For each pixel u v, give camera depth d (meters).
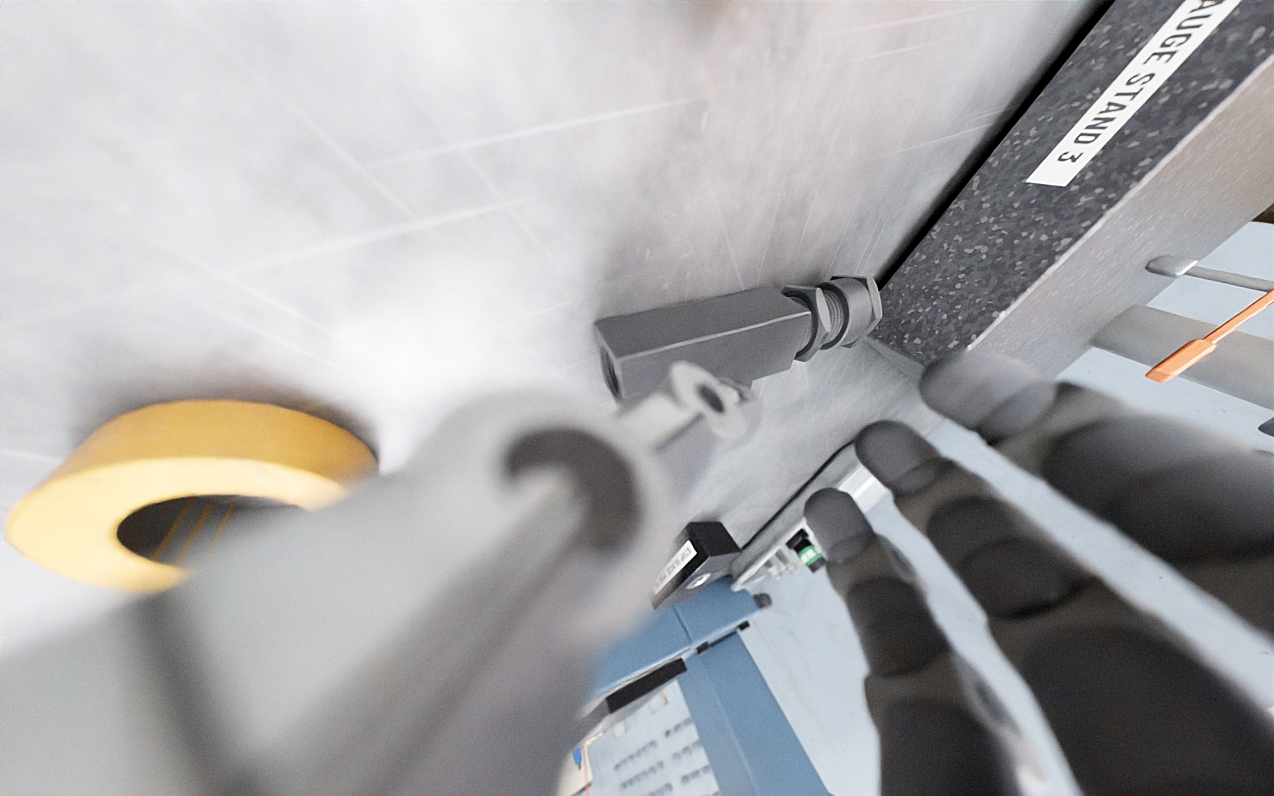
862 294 0.123
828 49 0.085
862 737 0.484
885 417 0.312
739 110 0.085
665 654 0.324
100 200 0.052
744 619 0.414
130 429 0.066
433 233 0.074
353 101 0.057
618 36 0.067
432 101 0.061
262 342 0.073
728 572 0.450
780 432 0.227
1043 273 0.114
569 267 0.092
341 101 0.057
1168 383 0.310
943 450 0.435
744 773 0.327
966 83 0.111
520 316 0.094
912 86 0.103
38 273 0.054
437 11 0.055
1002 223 0.123
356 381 0.086
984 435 0.060
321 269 0.069
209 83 0.050
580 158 0.077
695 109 0.081
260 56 0.051
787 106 0.090
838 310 0.123
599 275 0.097
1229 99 0.090
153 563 0.074
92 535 0.065
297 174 0.060
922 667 0.055
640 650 0.315
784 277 0.132
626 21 0.066
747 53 0.078
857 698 0.493
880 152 0.113
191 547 0.081
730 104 0.083
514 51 0.062
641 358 0.094
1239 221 0.196
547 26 0.061
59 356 0.061
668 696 0.818
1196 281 0.302
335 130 0.058
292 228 0.064
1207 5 0.093
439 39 0.057
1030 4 0.102
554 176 0.077
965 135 0.126
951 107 0.114
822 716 0.530
